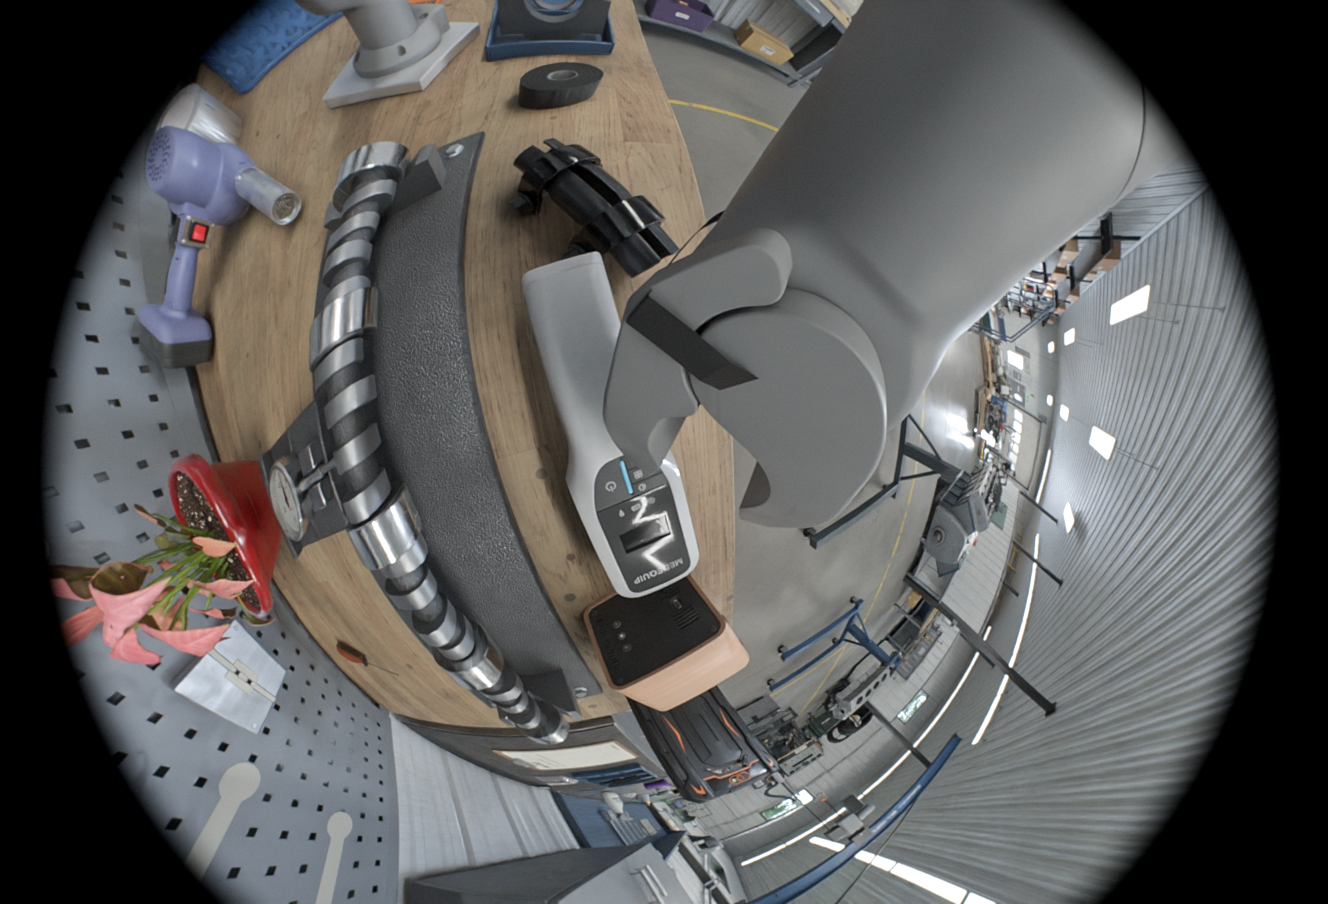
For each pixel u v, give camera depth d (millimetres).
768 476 90
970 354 2612
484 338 178
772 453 80
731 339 56
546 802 523
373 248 85
